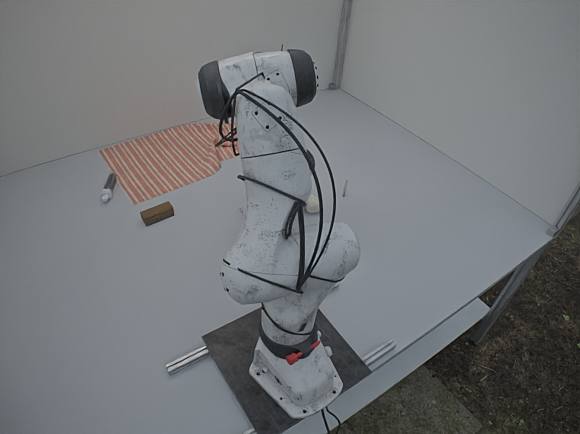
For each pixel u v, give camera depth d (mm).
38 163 1466
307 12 1750
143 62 1478
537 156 1334
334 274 688
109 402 840
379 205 1399
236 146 1626
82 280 1082
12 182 1383
